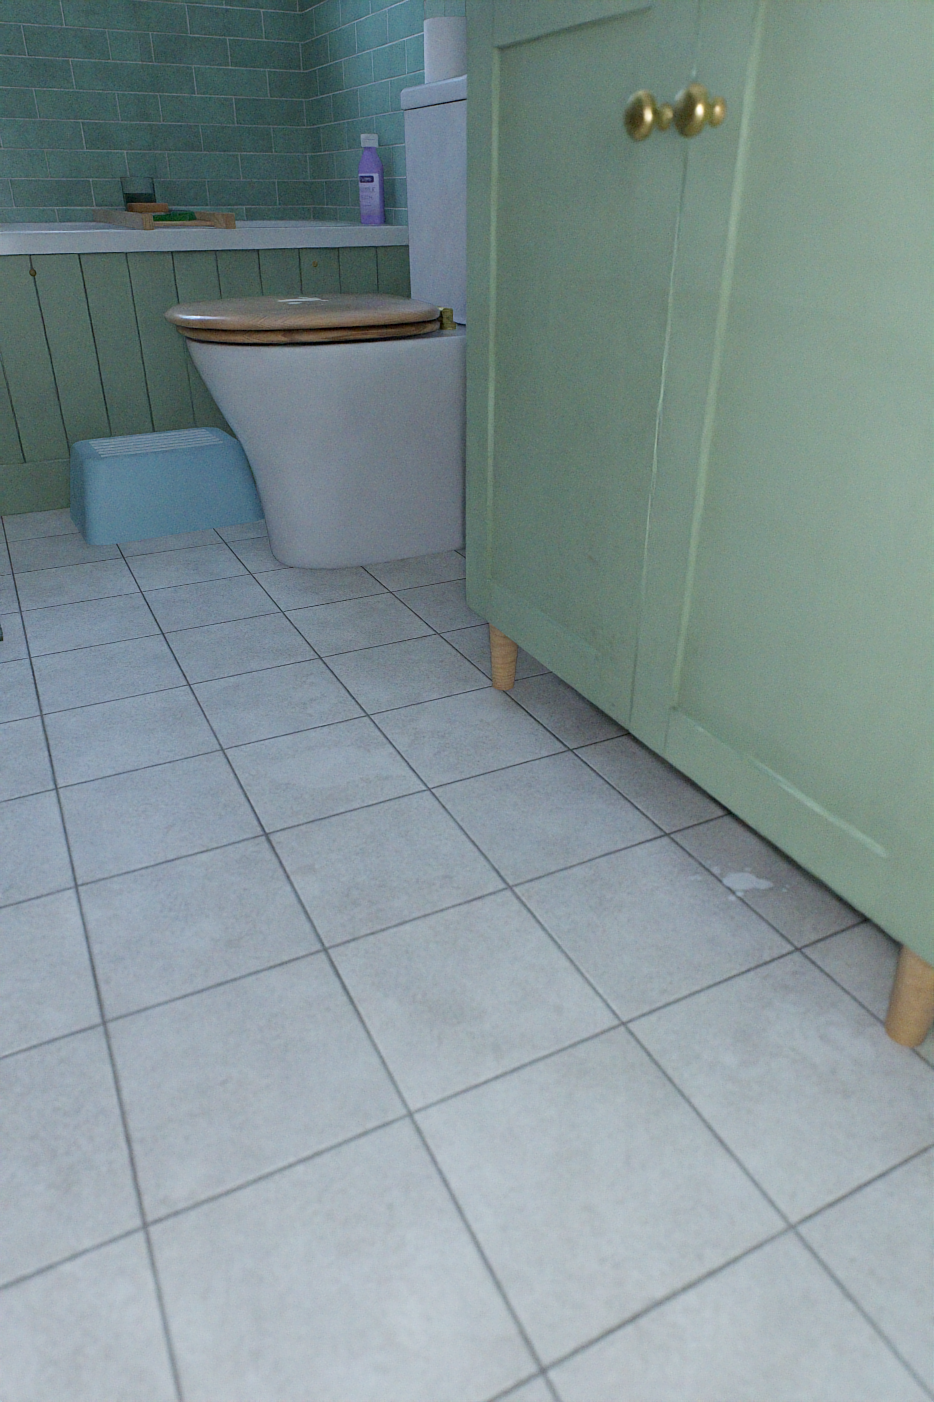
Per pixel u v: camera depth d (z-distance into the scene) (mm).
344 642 1472
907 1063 760
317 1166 679
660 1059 763
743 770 833
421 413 1649
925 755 652
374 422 1620
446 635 1495
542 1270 613
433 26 1620
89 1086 740
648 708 946
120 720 1254
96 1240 631
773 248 686
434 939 886
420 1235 634
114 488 1859
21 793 1101
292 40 2529
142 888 951
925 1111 720
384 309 1538
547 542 1071
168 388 2093
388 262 2190
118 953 869
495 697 1311
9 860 991
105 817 1059
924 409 604
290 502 1689
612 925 903
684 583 851
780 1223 641
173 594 1648
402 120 2122
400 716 1264
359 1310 591
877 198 601
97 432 2066
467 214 1058
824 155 630
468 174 1037
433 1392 551
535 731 1228
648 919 910
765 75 659
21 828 1041
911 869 685
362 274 2175
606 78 810
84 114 2395
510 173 976
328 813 1066
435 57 1639
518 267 1001
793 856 798
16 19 2255
